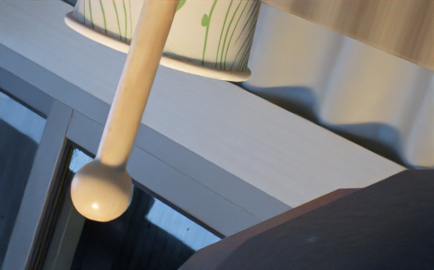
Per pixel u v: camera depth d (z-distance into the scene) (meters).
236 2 0.485
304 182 0.816
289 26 0.852
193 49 0.479
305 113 0.848
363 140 0.806
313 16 0.789
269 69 0.859
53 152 1.082
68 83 1.041
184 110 0.905
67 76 1.007
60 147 1.076
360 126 0.805
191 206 0.954
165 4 0.238
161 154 0.950
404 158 0.769
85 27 0.486
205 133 0.887
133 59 0.241
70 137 1.068
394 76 0.796
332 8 0.779
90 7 0.489
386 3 0.749
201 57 0.482
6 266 1.116
